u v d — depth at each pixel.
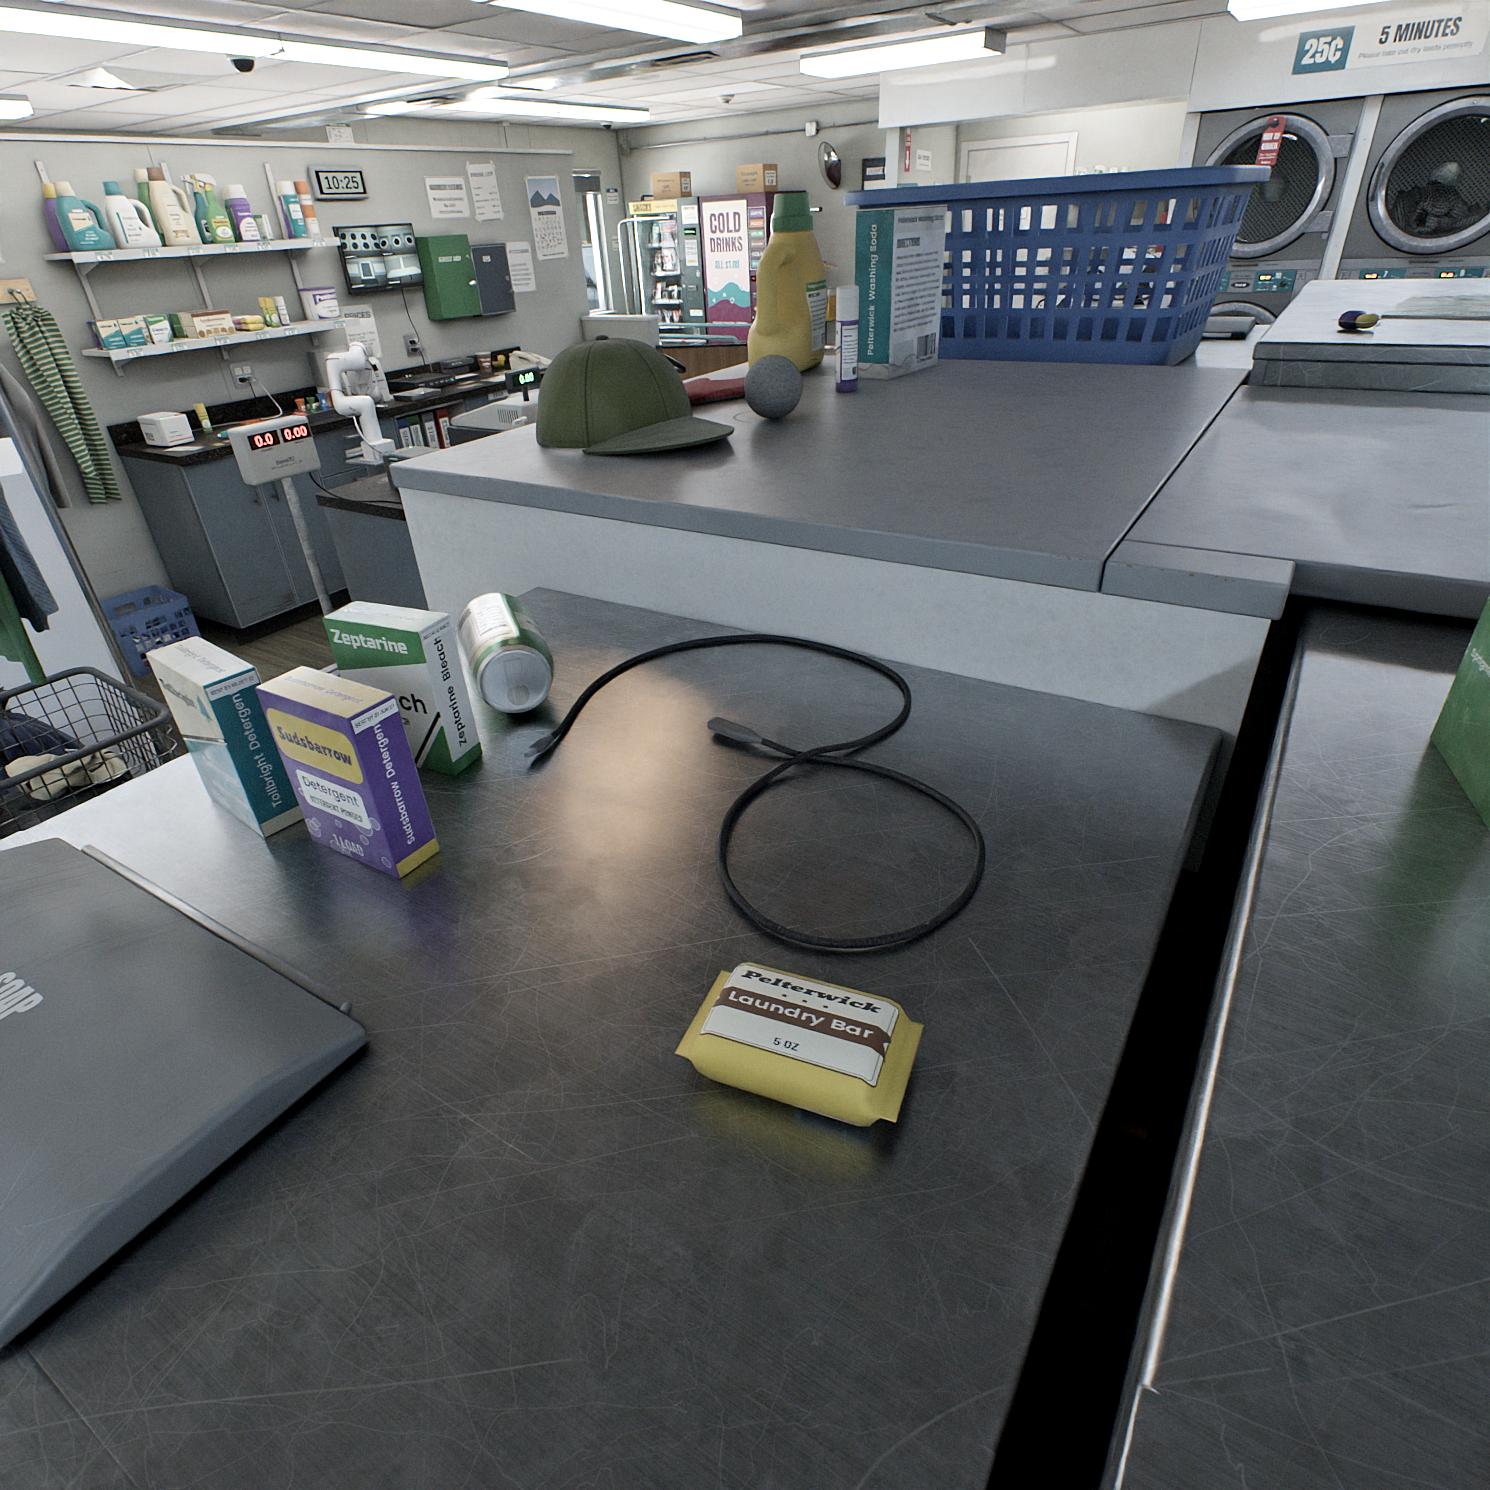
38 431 3.630
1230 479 0.758
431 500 0.969
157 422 3.833
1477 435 0.842
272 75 4.274
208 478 3.861
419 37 3.656
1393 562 0.576
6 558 1.918
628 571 0.859
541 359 5.475
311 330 4.347
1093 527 0.667
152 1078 0.372
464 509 0.947
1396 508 0.670
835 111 8.361
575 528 0.871
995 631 0.681
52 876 0.508
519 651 0.656
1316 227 5.483
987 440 0.926
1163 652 0.619
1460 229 5.166
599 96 7.012
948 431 0.972
